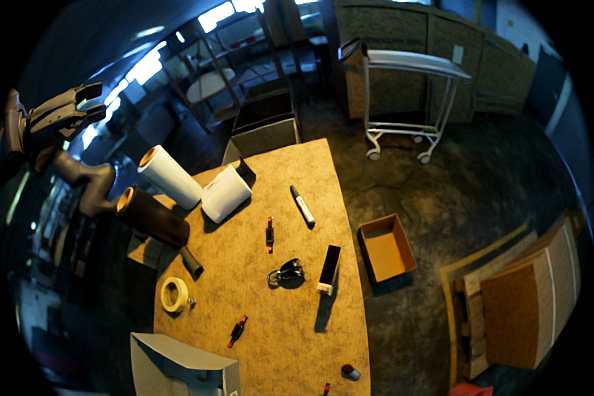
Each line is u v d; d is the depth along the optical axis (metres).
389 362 0.696
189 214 0.571
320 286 0.286
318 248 0.397
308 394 0.220
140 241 0.657
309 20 2.677
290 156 0.578
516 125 1.115
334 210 0.436
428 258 0.974
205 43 1.433
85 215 0.341
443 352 0.580
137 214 0.335
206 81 1.971
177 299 0.382
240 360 0.290
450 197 1.124
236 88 3.738
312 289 0.352
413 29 0.821
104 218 2.799
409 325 0.792
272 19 1.289
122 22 0.961
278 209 0.482
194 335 0.340
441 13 0.542
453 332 0.628
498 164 1.047
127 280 1.565
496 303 0.425
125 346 1.025
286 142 1.297
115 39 1.325
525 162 0.856
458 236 0.955
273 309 0.347
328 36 1.302
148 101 2.887
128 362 0.889
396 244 1.101
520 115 1.144
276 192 0.514
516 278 0.316
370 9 0.760
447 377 0.442
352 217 1.308
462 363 0.448
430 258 0.968
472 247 0.865
